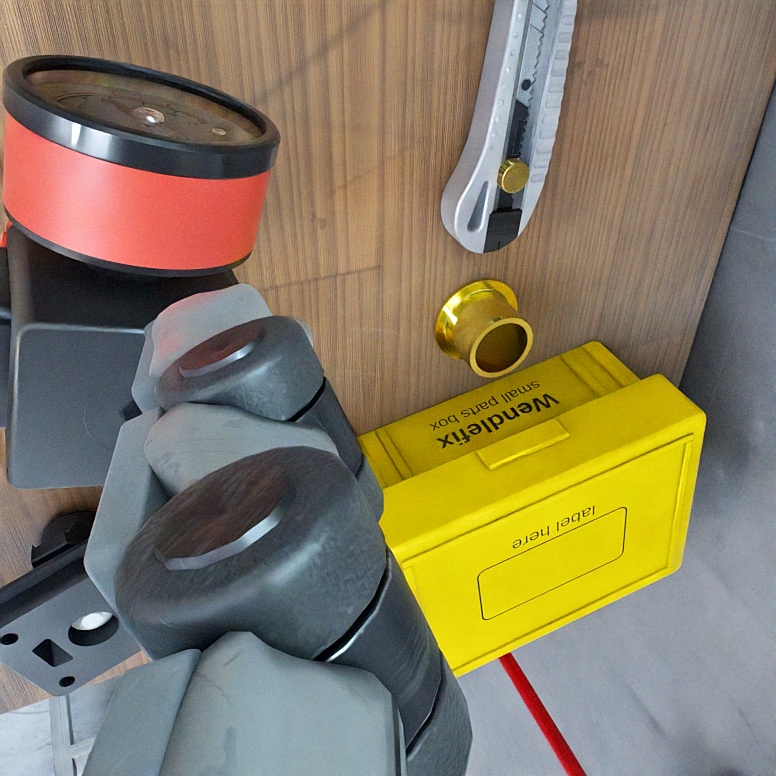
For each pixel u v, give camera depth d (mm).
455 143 237
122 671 321
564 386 296
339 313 257
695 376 349
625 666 466
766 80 270
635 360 332
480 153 230
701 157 279
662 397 278
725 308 323
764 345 308
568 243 278
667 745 444
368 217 240
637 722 469
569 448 267
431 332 278
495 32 217
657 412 273
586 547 291
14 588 226
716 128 274
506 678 652
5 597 227
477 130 231
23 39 178
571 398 291
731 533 352
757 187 294
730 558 356
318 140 219
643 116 258
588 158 260
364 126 222
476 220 247
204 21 190
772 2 252
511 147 234
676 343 336
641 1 233
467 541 259
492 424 287
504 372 275
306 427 59
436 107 227
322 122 216
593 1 227
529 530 269
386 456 283
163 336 74
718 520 358
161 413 59
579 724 543
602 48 237
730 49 256
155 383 67
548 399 293
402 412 296
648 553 313
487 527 256
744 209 302
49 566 227
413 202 243
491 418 289
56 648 243
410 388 290
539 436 270
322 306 253
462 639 295
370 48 210
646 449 268
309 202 229
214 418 54
